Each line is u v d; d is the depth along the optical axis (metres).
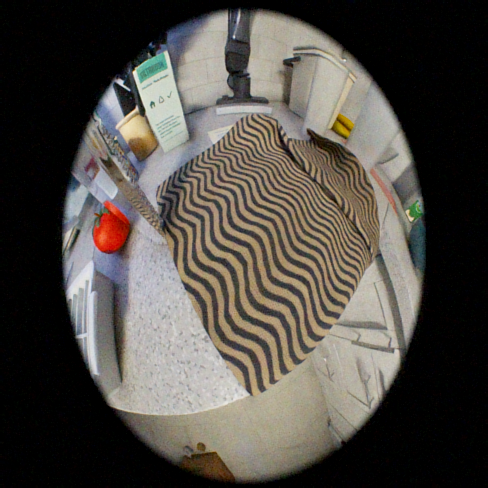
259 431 0.458
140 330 0.060
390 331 0.099
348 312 0.272
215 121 0.202
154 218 0.067
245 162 0.126
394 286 0.091
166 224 0.084
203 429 0.445
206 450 0.337
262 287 0.076
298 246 0.087
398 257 0.082
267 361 0.057
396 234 0.099
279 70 0.235
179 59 0.121
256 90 0.296
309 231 0.092
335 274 0.077
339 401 0.291
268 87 0.293
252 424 0.493
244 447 0.380
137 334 0.059
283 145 0.138
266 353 0.060
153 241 0.084
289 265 0.082
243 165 0.124
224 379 0.055
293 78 0.197
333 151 0.124
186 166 0.129
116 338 0.052
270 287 0.076
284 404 0.557
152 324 0.064
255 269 0.081
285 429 0.444
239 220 0.095
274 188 0.110
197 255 0.084
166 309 0.070
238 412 0.545
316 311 0.068
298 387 0.608
